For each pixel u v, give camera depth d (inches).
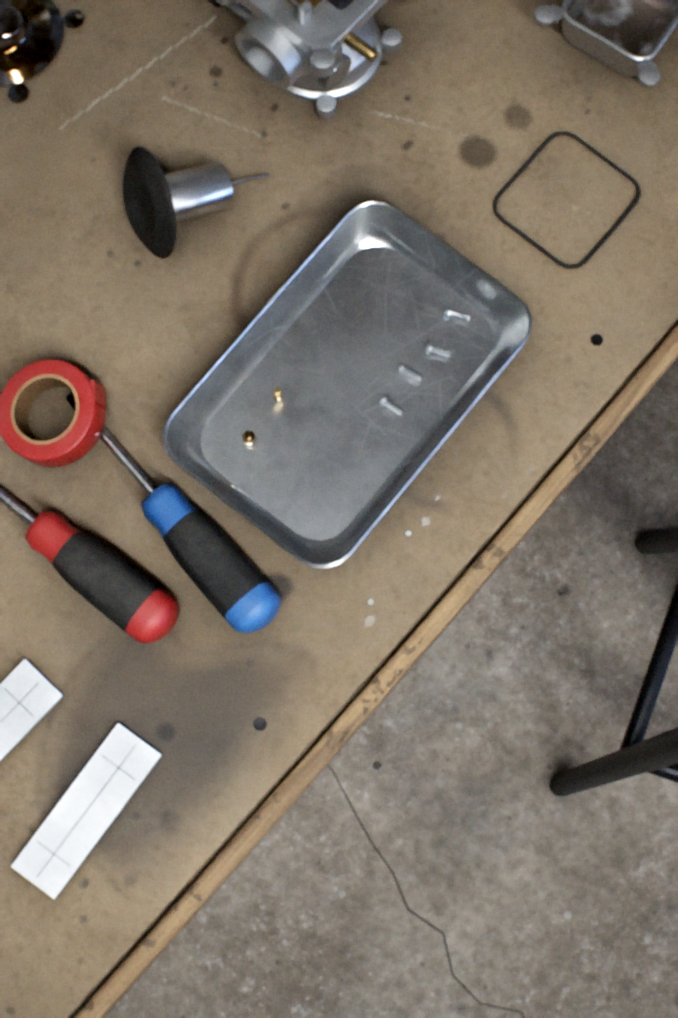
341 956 65.75
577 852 66.83
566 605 69.19
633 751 57.20
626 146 35.73
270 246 35.06
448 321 34.64
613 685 68.44
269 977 65.52
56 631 33.10
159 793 32.38
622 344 34.66
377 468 33.88
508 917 66.20
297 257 35.01
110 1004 31.44
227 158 35.52
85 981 31.51
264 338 34.33
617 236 35.23
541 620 69.04
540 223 35.27
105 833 32.18
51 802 32.31
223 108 35.80
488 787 67.41
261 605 31.97
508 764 67.64
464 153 35.61
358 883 66.45
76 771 32.45
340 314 34.64
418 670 68.49
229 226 35.15
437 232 35.18
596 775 61.40
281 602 33.30
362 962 65.71
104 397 33.62
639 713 59.75
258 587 32.10
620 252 35.14
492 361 34.33
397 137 35.69
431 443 33.60
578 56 36.23
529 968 65.72
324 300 34.71
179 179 33.81
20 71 35.76
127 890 31.94
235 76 35.99
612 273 35.03
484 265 35.02
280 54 32.94
